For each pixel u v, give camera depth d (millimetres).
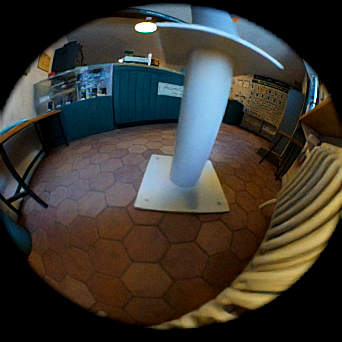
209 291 115
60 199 321
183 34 70
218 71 164
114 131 1122
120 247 247
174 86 1147
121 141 894
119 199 414
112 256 210
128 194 444
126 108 1056
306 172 152
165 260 232
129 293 100
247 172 687
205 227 345
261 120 2210
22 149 228
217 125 296
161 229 331
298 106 583
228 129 1970
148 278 167
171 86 1128
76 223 265
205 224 357
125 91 897
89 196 390
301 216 82
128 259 216
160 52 1616
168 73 957
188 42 104
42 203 221
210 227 345
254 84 1734
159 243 284
